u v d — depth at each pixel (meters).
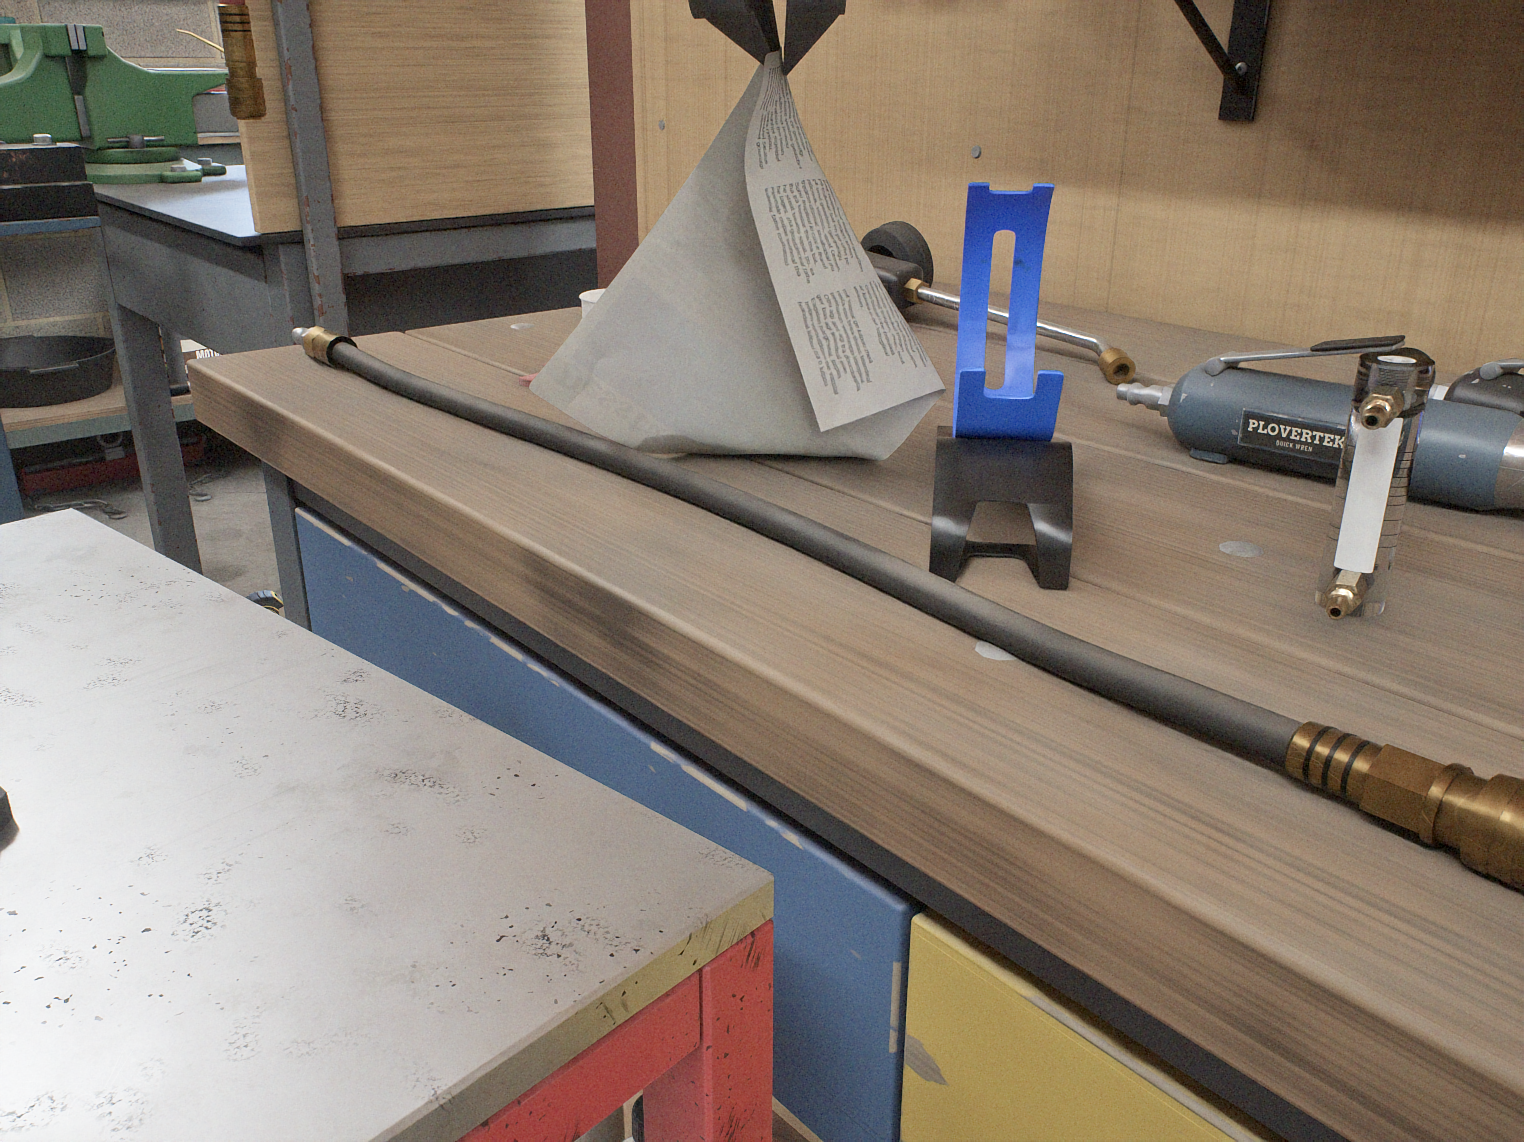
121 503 3.265
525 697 0.612
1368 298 0.794
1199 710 0.358
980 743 0.364
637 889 0.367
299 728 0.453
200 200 1.529
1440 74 0.734
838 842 0.454
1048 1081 0.396
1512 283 0.732
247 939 0.348
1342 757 0.328
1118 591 0.468
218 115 1.770
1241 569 0.484
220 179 1.745
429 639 0.684
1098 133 0.909
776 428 0.586
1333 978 0.276
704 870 0.376
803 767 0.402
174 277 1.580
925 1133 0.451
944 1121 0.441
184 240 1.516
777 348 0.575
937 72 1.004
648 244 0.544
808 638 0.428
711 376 0.571
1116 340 0.847
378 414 0.679
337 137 1.293
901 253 0.899
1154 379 0.751
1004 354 0.810
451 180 1.381
